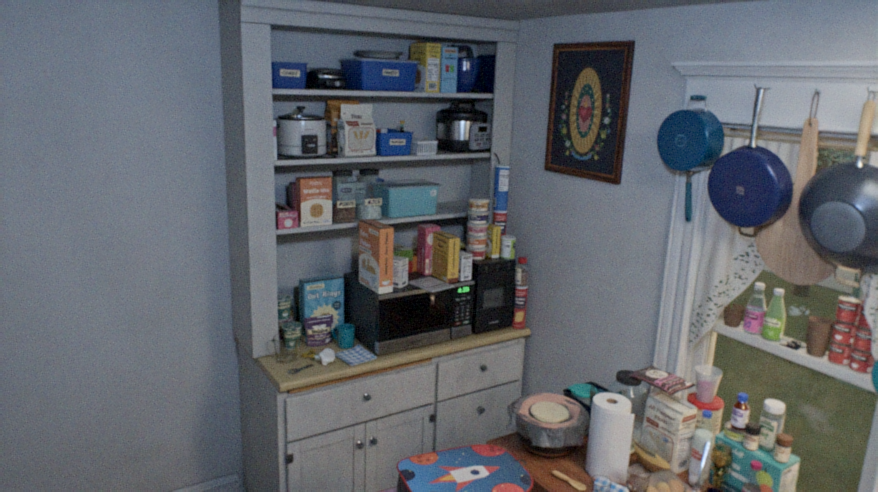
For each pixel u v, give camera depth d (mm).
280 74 2736
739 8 2295
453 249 3082
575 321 3158
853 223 1926
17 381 2727
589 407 2584
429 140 3280
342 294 3162
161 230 2901
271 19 2632
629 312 2863
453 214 3361
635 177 2760
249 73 2634
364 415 2967
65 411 2854
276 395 2738
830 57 2057
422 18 2976
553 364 3327
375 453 3049
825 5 2054
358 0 2655
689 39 2475
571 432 2400
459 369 3212
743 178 2229
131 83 2709
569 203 3111
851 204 1916
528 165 3336
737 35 2311
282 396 2745
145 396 3026
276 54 3001
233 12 2642
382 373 2994
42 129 2577
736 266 2470
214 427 3242
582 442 2569
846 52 2016
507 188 3277
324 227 2988
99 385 2906
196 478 3251
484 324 3270
